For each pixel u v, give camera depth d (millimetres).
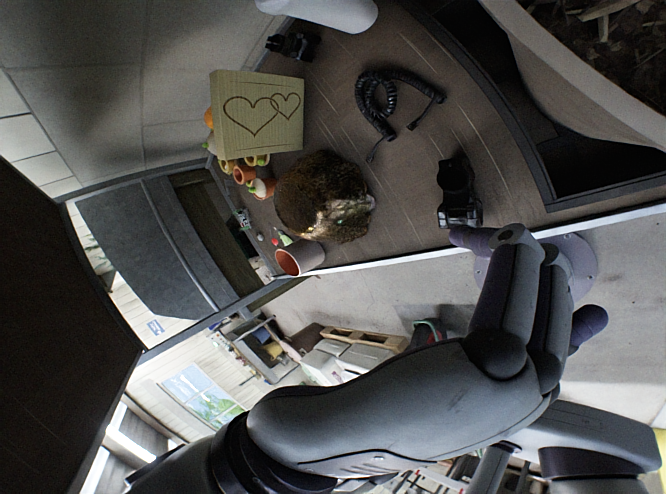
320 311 2259
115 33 151
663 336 400
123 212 563
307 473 55
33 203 226
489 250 79
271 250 656
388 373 52
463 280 1041
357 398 51
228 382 3097
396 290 1392
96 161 404
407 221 319
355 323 1937
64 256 293
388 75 207
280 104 288
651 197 104
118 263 526
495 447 245
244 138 280
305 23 221
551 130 147
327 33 217
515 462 1470
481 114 184
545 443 182
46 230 252
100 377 186
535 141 163
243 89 233
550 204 125
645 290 442
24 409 61
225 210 1750
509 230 70
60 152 289
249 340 3596
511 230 69
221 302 712
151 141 483
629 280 485
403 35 172
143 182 524
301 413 57
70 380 130
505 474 1564
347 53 224
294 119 323
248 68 395
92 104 248
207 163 649
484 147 202
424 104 215
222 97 221
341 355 1694
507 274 56
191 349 2941
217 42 275
